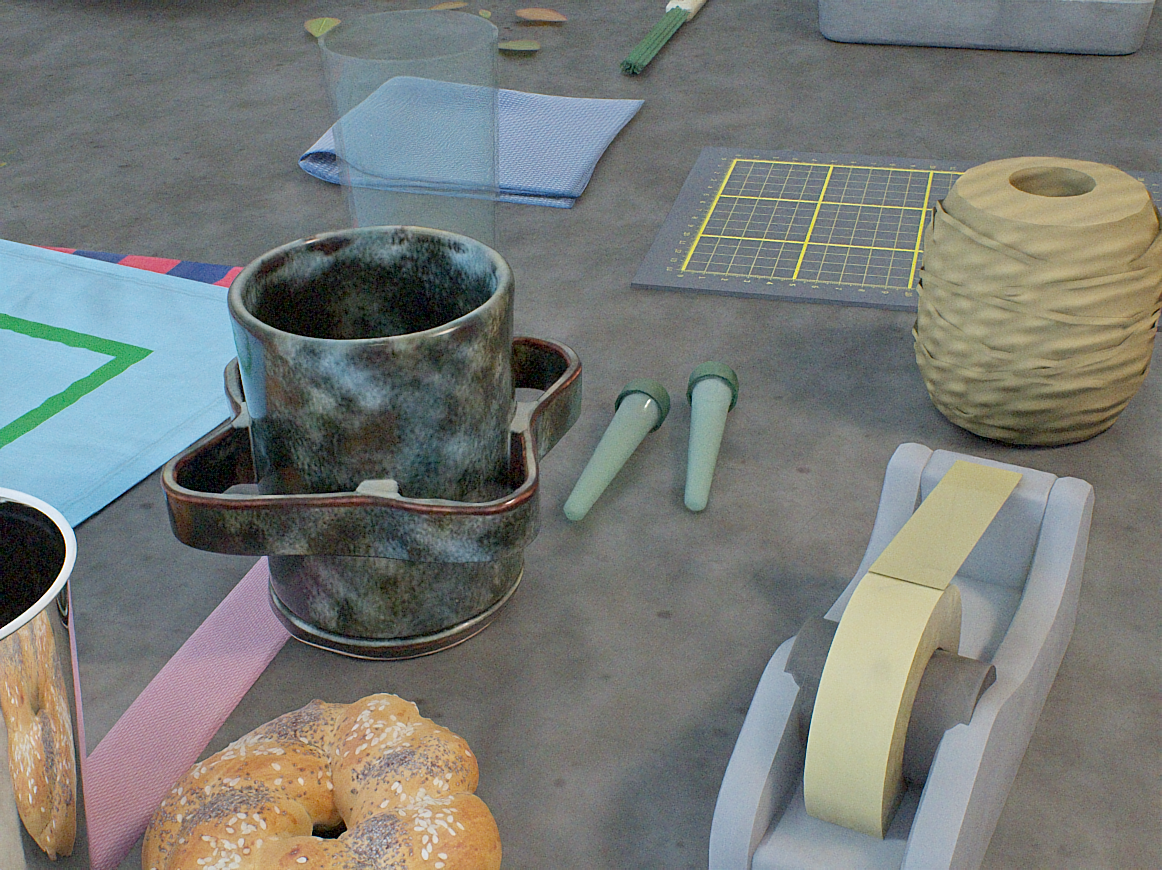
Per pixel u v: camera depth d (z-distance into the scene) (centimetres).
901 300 68.1
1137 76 93.2
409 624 47.8
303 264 49.2
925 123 87.7
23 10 114.0
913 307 67.6
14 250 76.3
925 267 57.6
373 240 49.8
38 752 36.0
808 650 39.6
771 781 38.4
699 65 98.1
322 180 83.5
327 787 41.0
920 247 72.8
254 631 49.9
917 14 98.1
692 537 53.7
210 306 70.2
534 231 76.7
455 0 112.8
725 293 69.6
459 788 40.4
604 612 50.2
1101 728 44.8
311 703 43.5
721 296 69.7
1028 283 54.0
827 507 55.0
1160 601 49.8
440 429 45.0
